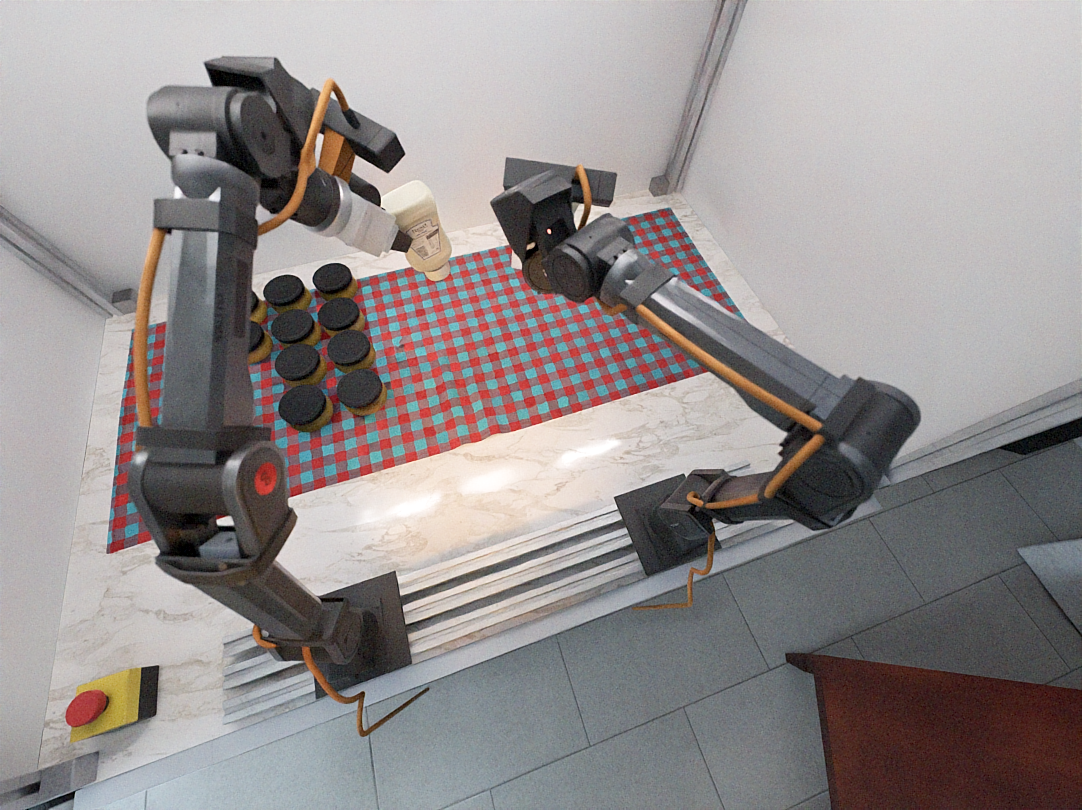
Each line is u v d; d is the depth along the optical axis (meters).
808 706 1.227
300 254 0.972
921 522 1.472
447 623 0.631
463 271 0.991
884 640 1.306
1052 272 0.498
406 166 0.877
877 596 1.362
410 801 1.121
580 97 0.869
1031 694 0.645
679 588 1.366
